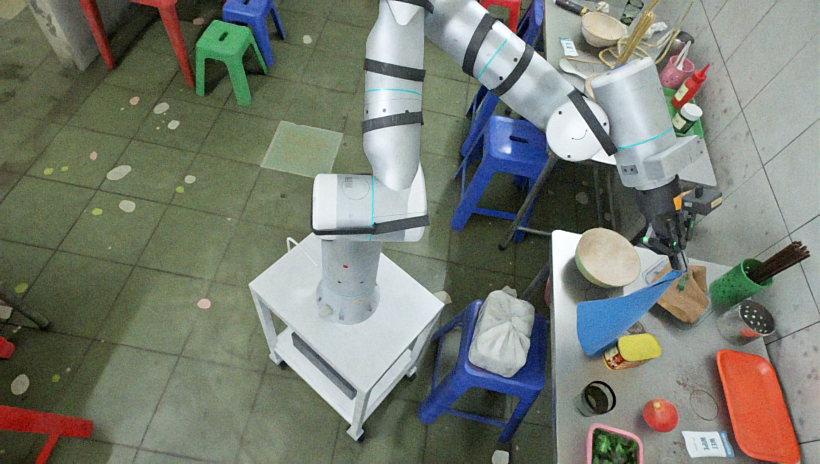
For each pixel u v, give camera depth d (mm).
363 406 1147
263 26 2343
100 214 1865
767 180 1353
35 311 1520
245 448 1492
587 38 1811
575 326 1157
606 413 1049
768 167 1359
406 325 1136
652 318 1203
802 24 1346
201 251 1842
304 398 1601
